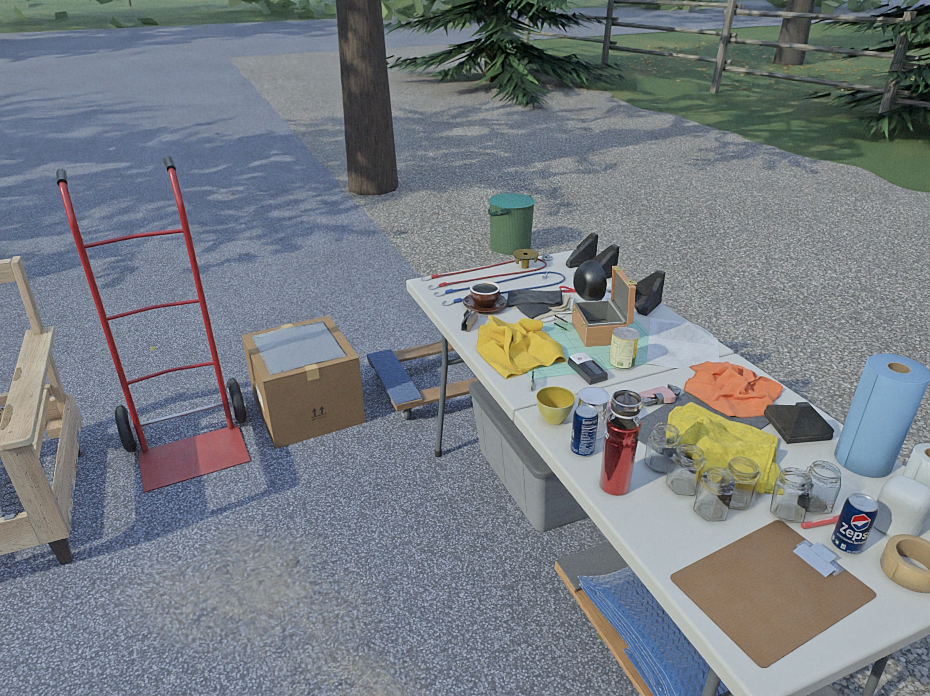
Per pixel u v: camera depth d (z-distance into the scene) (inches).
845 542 53.72
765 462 62.47
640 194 224.70
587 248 101.91
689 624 48.98
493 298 89.38
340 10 201.33
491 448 104.04
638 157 263.74
